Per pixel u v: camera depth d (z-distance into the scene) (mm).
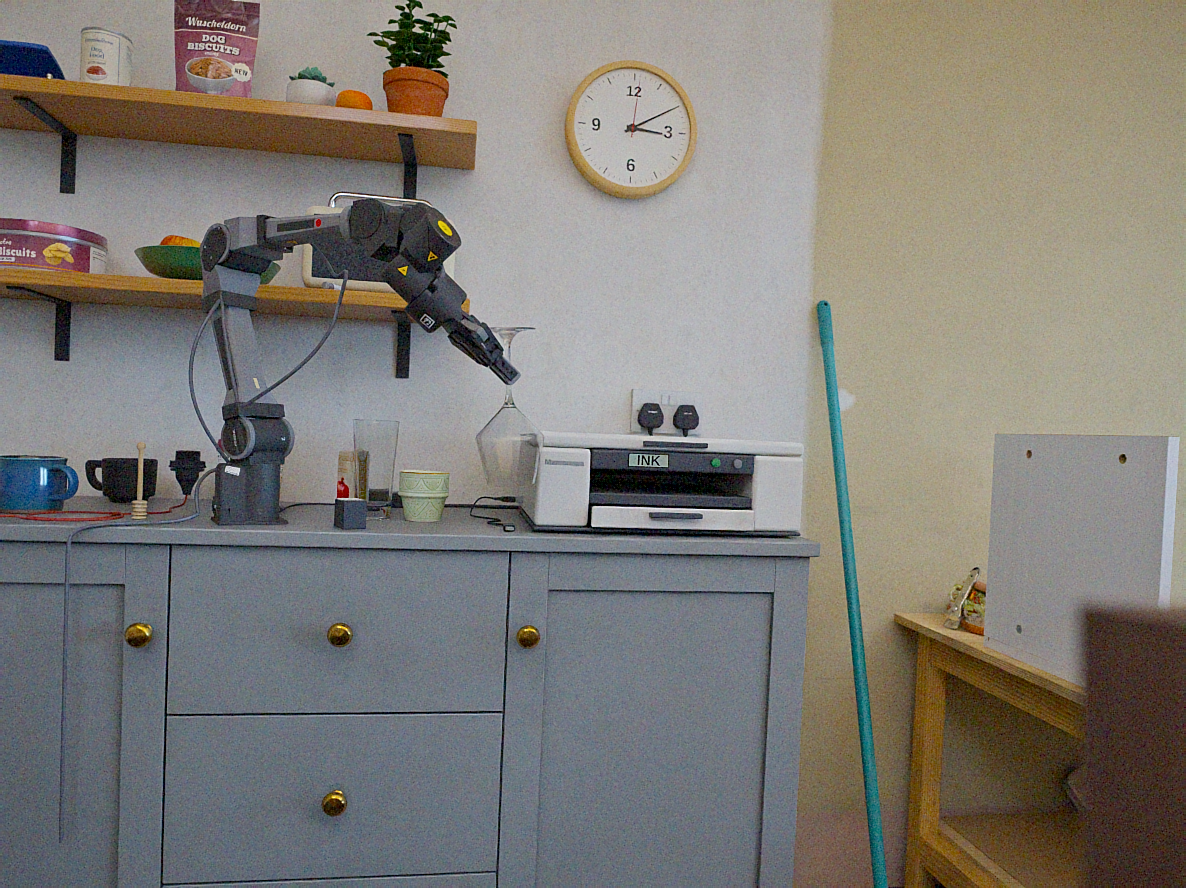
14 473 1168
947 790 1787
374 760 1166
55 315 1472
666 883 1250
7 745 1094
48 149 1462
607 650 1225
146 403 1501
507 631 1203
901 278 1735
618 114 1600
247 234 1172
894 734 1762
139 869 1118
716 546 1227
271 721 1141
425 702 1175
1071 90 1788
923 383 1750
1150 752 180
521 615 1194
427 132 1388
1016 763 1812
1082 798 199
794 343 1700
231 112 1332
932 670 1675
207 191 1508
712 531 1267
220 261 1187
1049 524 1326
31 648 1096
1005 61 1761
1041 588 1338
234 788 1136
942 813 1786
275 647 1140
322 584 1147
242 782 1137
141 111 1342
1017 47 1764
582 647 1218
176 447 1512
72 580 1095
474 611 1183
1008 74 1763
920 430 1752
